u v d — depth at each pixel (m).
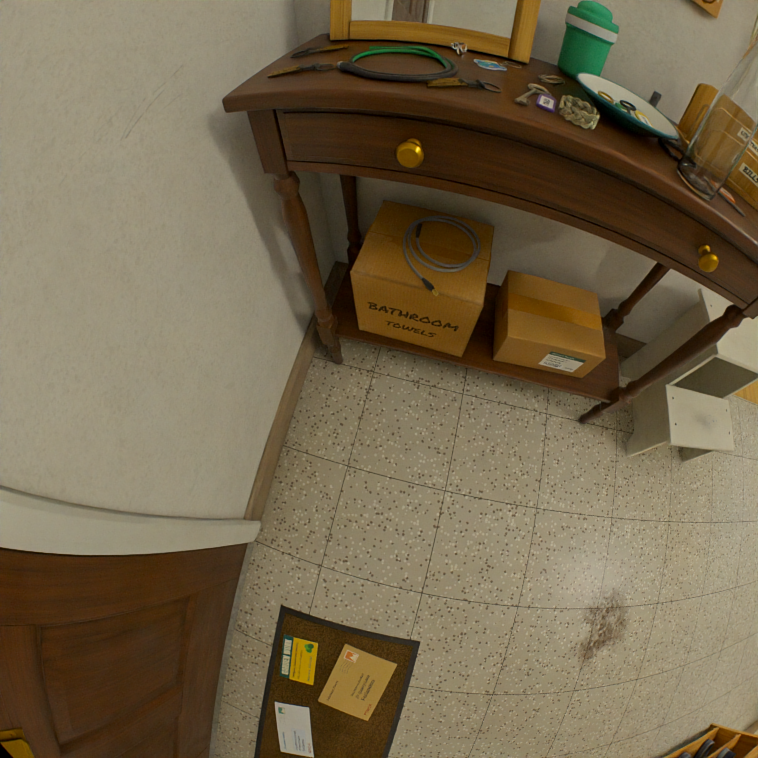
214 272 0.499
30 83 0.077
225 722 0.553
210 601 0.612
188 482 0.520
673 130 0.275
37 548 0.171
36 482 0.193
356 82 0.296
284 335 0.854
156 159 0.296
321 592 0.788
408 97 0.282
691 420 0.740
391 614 0.768
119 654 0.278
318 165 0.410
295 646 0.707
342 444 0.967
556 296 0.793
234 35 0.309
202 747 0.437
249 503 0.792
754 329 0.612
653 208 0.308
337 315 0.904
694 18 0.179
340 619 0.757
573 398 1.038
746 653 0.485
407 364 1.077
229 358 0.609
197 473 0.548
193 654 0.510
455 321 0.722
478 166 0.354
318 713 0.612
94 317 0.273
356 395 1.031
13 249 0.141
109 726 0.169
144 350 0.373
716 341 0.448
